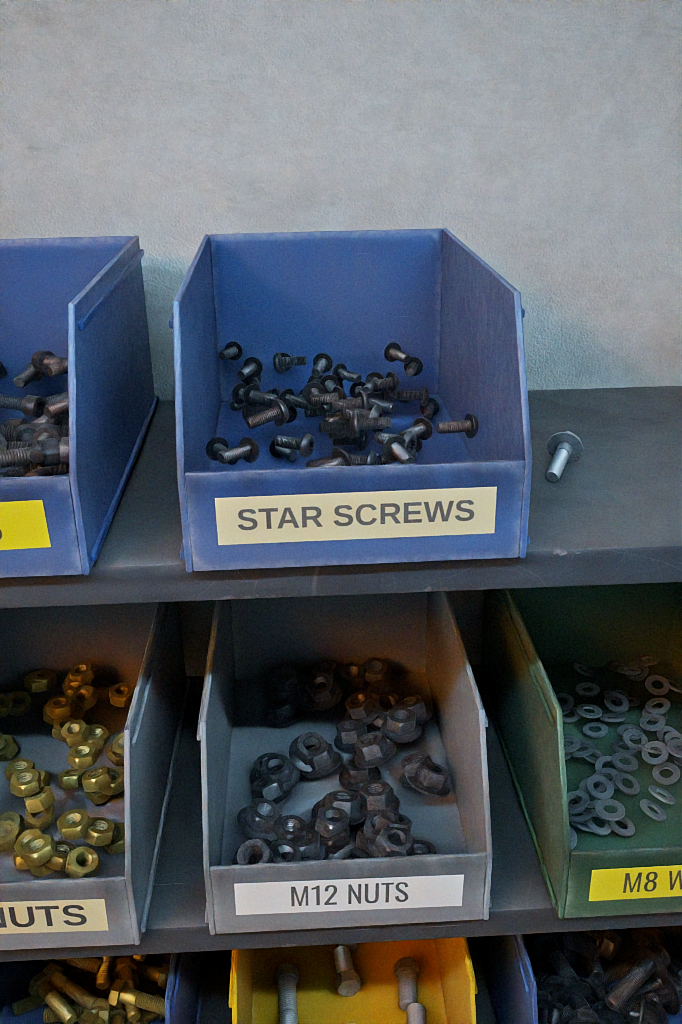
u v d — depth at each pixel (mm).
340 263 593
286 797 581
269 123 598
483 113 602
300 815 584
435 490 406
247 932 517
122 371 511
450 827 573
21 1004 700
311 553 415
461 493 408
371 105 597
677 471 512
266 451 538
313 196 617
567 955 728
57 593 426
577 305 656
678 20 586
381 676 685
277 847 520
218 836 543
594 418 594
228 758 628
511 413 427
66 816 527
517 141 610
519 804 596
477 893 506
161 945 518
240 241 584
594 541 437
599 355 671
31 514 401
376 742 590
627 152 616
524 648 572
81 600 428
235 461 455
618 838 563
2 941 498
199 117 595
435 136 606
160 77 584
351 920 510
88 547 414
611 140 613
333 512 407
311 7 573
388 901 505
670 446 547
